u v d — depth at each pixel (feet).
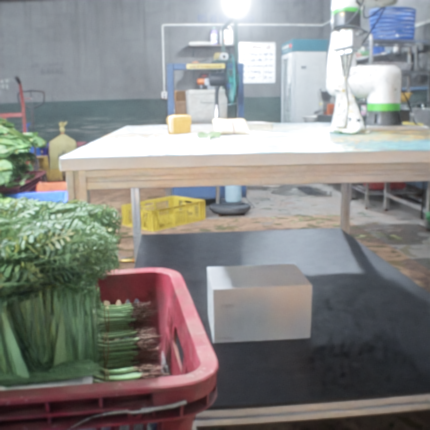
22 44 25.428
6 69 25.593
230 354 5.246
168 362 3.149
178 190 16.446
